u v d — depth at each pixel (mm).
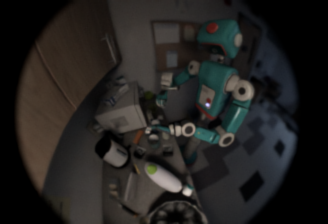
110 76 840
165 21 557
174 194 344
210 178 943
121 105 539
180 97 1320
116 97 564
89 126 465
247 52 863
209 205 664
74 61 131
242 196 571
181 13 508
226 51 189
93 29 199
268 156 768
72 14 77
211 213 571
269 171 589
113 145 410
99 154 393
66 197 143
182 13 509
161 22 561
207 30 177
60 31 66
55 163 177
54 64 76
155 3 416
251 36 632
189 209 260
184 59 891
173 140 598
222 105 353
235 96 241
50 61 66
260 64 994
